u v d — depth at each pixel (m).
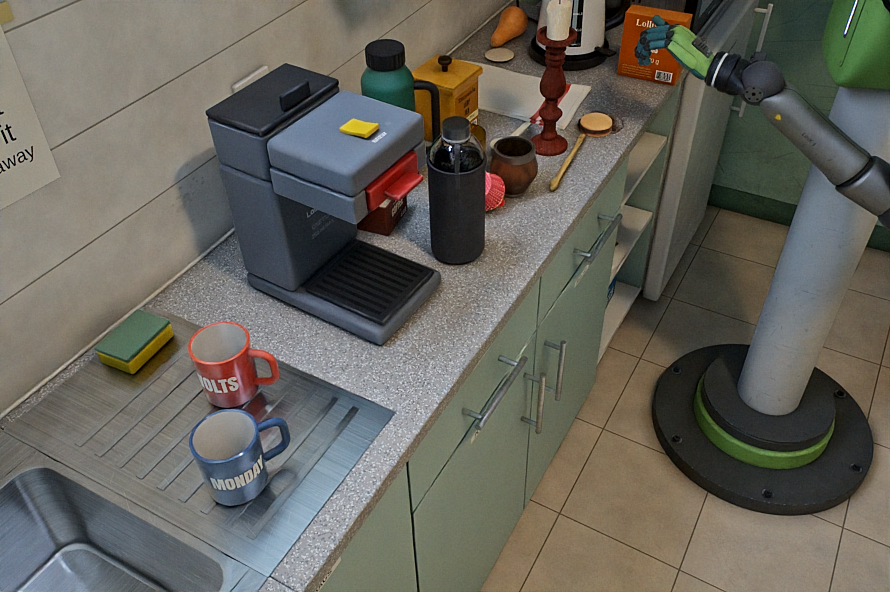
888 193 1.389
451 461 1.299
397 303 1.201
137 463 1.047
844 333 2.457
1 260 1.038
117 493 1.015
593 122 1.614
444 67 1.542
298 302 1.237
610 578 1.884
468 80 1.535
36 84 1.004
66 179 1.082
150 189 1.214
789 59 2.519
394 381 1.143
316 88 1.127
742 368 2.170
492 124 1.663
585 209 1.463
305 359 1.179
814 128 1.391
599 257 1.762
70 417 1.107
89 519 1.086
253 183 1.118
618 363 2.382
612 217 1.624
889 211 1.402
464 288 1.288
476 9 1.961
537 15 2.049
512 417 1.546
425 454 1.180
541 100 1.727
